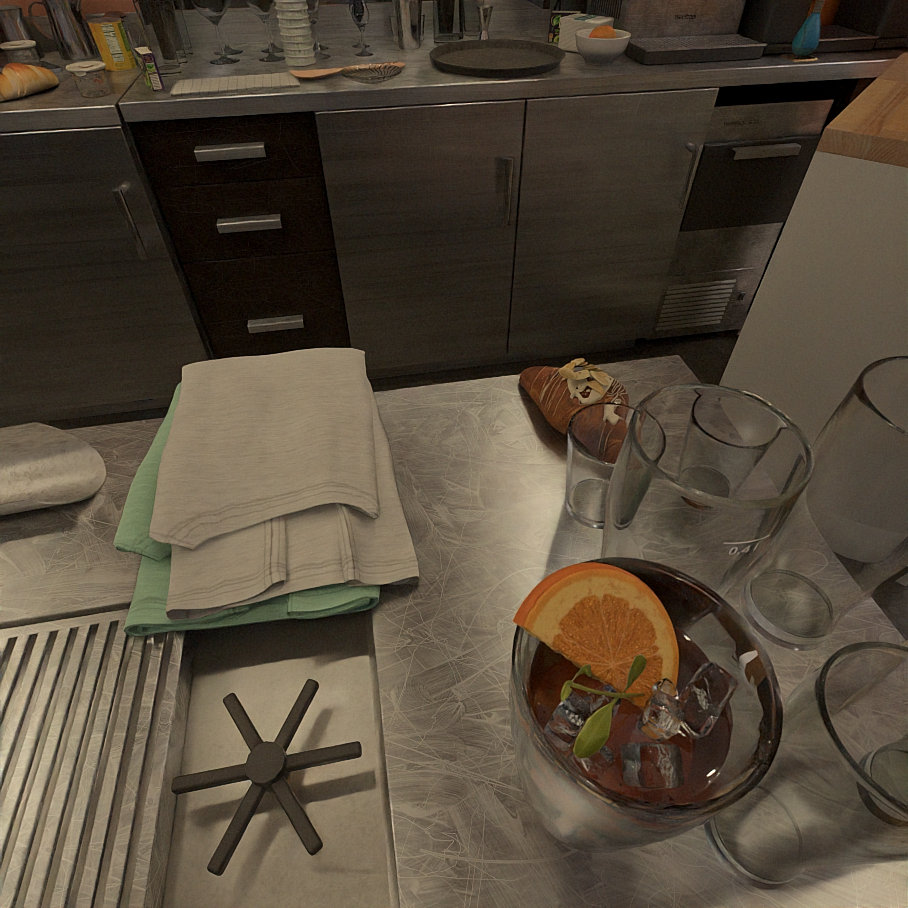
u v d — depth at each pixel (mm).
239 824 299
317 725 360
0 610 383
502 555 411
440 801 302
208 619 369
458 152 1462
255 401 476
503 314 1830
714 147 1607
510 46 1606
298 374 504
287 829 321
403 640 366
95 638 370
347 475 424
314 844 292
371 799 331
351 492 410
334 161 1423
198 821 324
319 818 325
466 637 367
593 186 1590
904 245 1034
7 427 445
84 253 1448
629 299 1879
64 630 374
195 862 311
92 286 1510
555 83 1392
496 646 363
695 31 1563
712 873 280
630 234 1714
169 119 1299
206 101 1287
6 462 461
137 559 411
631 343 2123
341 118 1360
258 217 1495
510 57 1528
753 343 1307
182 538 388
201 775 315
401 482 462
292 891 301
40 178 1316
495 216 1598
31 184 1321
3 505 412
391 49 1629
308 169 1448
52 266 1456
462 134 1434
